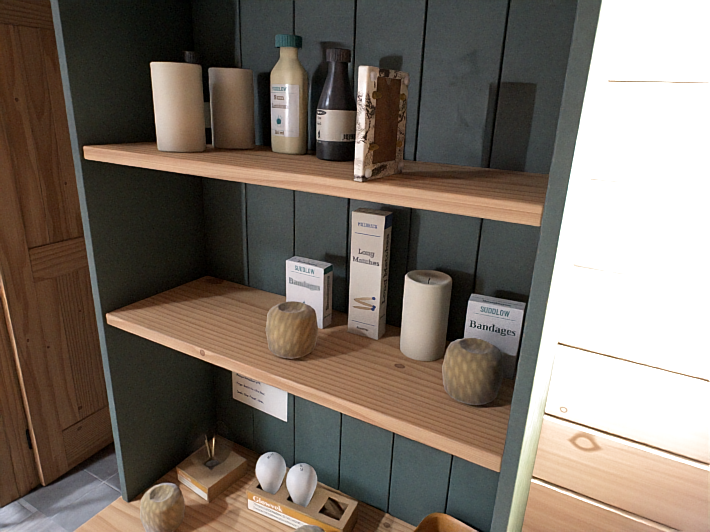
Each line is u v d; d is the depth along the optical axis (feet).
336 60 2.087
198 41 2.820
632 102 1.912
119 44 2.455
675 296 2.016
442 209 1.566
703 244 1.921
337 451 3.145
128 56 2.509
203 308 2.786
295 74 2.253
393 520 3.034
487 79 2.110
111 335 2.735
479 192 1.579
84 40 2.300
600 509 2.421
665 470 2.219
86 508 6.620
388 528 2.976
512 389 2.120
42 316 6.463
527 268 2.240
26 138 5.890
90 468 7.320
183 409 3.350
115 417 2.873
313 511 2.884
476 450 1.744
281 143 2.378
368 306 2.474
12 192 5.828
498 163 2.180
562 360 2.317
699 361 2.036
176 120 2.216
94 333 7.214
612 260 2.097
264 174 1.881
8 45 5.542
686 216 1.924
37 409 6.600
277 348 2.236
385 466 2.979
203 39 2.799
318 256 2.806
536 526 2.623
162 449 3.247
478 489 2.691
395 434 2.875
